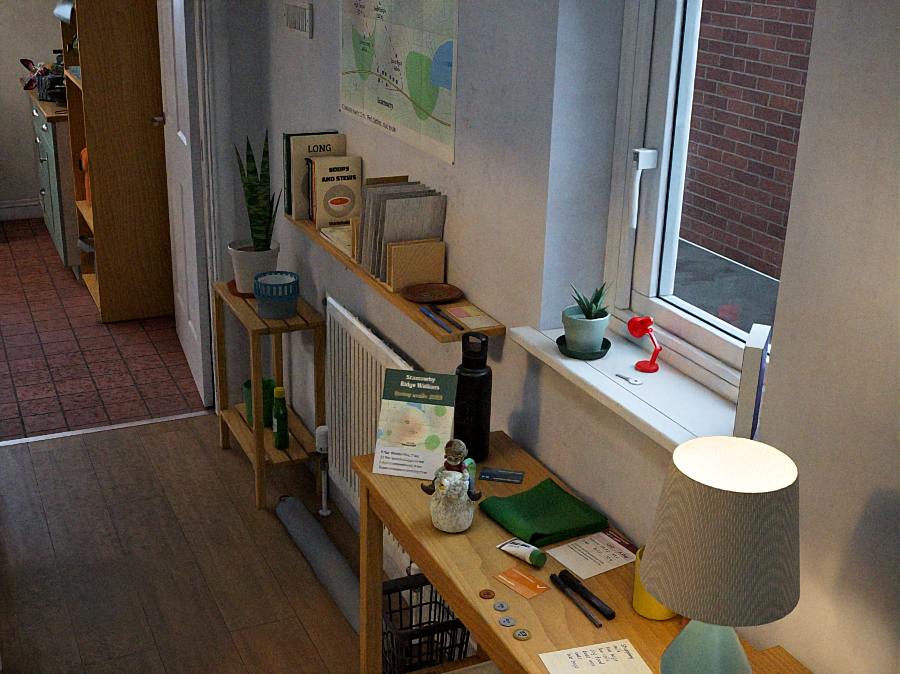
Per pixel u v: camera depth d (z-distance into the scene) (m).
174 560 3.263
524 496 2.098
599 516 2.037
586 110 2.111
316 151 3.097
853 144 1.411
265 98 3.805
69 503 3.556
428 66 2.557
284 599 3.094
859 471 1.475
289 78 3.531
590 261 2.232
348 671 2.806
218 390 3.879
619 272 2.199
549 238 2.172
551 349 2.139
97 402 4.292
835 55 1.419
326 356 3.543
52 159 5.472
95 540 3.352
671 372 2.047
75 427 4.079
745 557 1.279
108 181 4.911
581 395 2.118
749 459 1.406
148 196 5.010
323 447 3.441
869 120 1.382
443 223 2.595
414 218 2.546
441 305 2.485
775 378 1.607
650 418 1.854
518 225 2.262
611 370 2.048
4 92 6.512
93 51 4.701
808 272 1.517
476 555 1.924
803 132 1.490
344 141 3.122
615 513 2.059
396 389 2.216
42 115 5.678
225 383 3.868
